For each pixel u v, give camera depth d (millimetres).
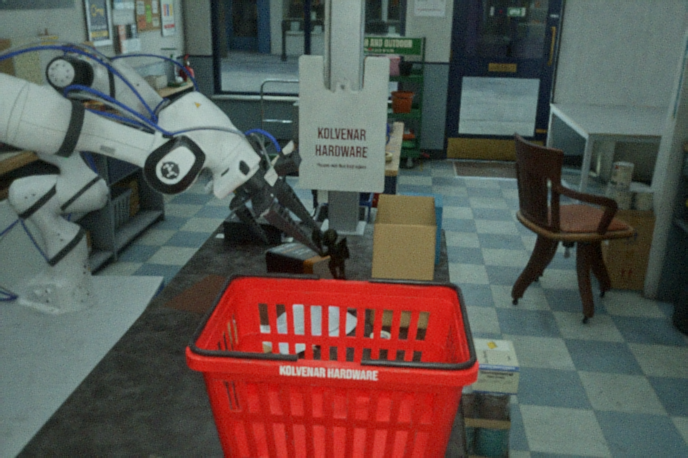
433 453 1006
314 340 1226
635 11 5382
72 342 1722
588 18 5429
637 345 3193
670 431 2558
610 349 3151
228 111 6853
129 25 5304
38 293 1876
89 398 1228
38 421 1404
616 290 3796
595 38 5477
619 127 4649
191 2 6534
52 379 1556
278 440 1117
